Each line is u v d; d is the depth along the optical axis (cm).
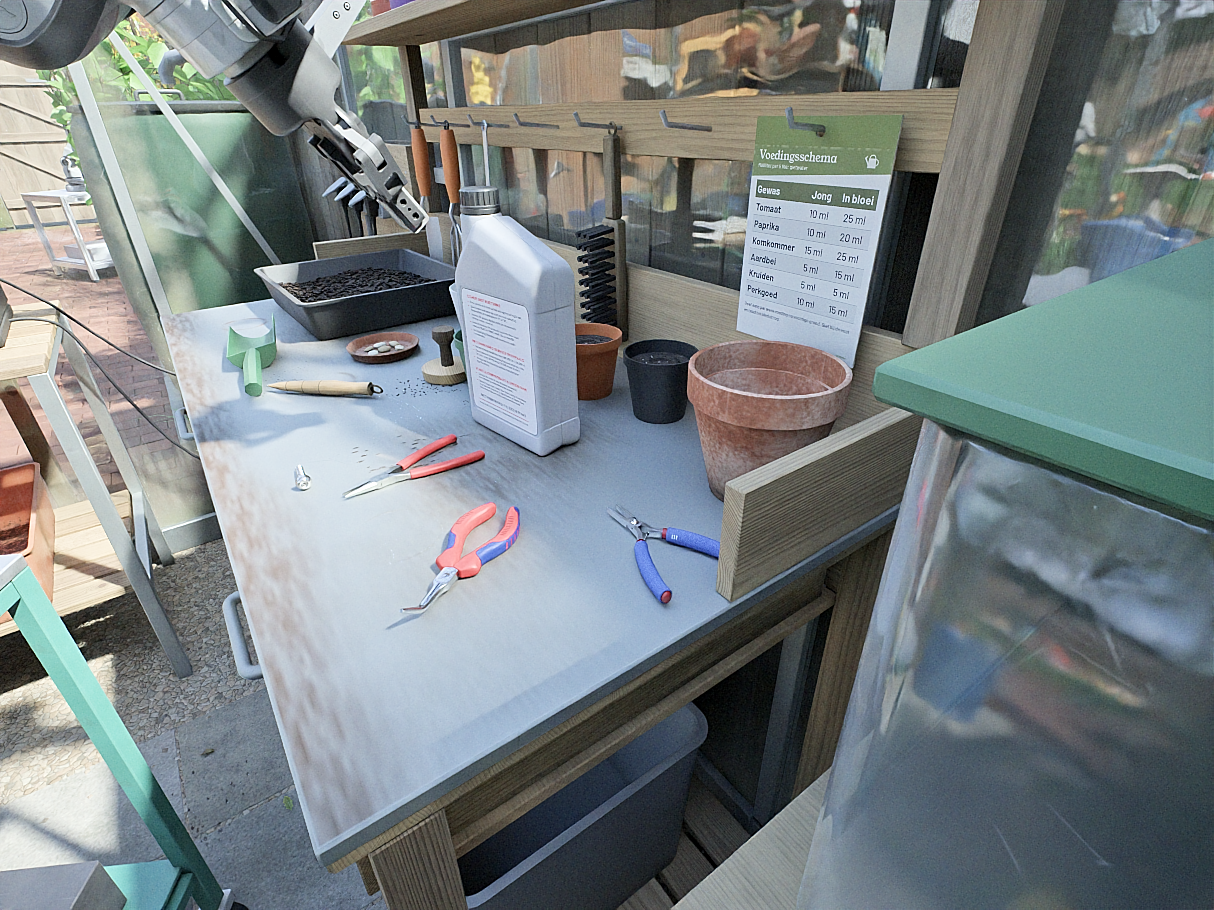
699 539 51.4
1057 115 48.9
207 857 111.6
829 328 58.8
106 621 164.9
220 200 171.3
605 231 80.9
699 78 76.4
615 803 71.9
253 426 74.7
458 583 49.0
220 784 123.8
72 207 800.1
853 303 56.0
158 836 86.0
